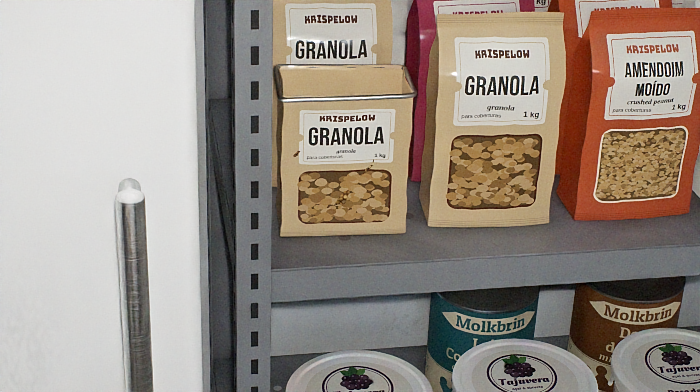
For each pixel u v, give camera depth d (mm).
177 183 1075
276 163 1635
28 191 1056
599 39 1520
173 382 1167
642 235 1581
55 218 1071
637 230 1591
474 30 1499
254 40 1349
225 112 1824
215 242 1976
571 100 1595
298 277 1496
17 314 1108
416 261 1516
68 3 988
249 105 1382
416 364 2082
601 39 1520
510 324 1915
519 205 1578
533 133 1532
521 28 1505
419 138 1646
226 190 1638
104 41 1007
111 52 1012
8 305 1103
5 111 1020
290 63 1572
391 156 1512
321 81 1543
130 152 1054
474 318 1906
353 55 1573
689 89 1541
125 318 1060
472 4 1598
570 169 1617
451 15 1490
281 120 1519
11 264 1085
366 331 2107
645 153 1570
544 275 1552
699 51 1538
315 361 1812
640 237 1577
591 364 2012
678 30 1535
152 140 1053
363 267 1505
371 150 1506
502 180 1555
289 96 1463
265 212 1446
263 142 1405
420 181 1675
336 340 2105
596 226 1595
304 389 1763
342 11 1570
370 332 2109
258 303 1501
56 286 1102
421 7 1588
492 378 1798
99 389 1158
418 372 1799
